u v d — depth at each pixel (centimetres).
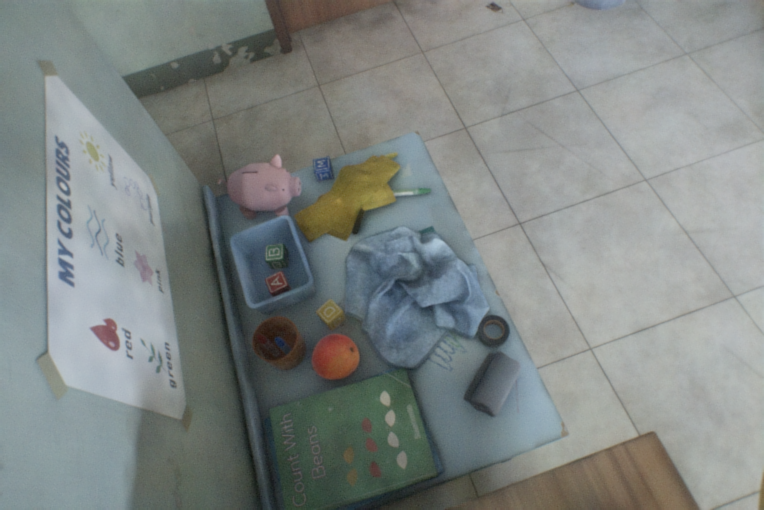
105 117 64.0
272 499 71.2
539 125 158.9
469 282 84.3
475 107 165.4
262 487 70.1
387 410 75.6
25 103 46.5
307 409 77.0
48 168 46.3
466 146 158.2
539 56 173.2
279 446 74.9
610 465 42.2
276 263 89.3
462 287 82.7
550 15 182.4
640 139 152.0
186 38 172.2
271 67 185.9
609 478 41.8
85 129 56.8
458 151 157.6
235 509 61.8
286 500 71.3
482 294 84.5
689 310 125.7
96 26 159.4
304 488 71.8
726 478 107.6
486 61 174.9
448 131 161.9
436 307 82.7
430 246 85.9
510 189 148.7
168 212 75.2
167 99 184.0
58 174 47.7
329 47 187.6
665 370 119.5
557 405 118.5
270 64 186.8
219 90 183.2
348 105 172.4
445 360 80.3
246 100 179.1
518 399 76.2
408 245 88.2
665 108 156.5
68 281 43.2
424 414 76.7
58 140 49.9
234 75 186.1
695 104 155.9
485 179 151.4
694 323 124.0
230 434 68.9
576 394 119.2
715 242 133.5
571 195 145.3
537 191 147.3
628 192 143.7
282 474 73.0
